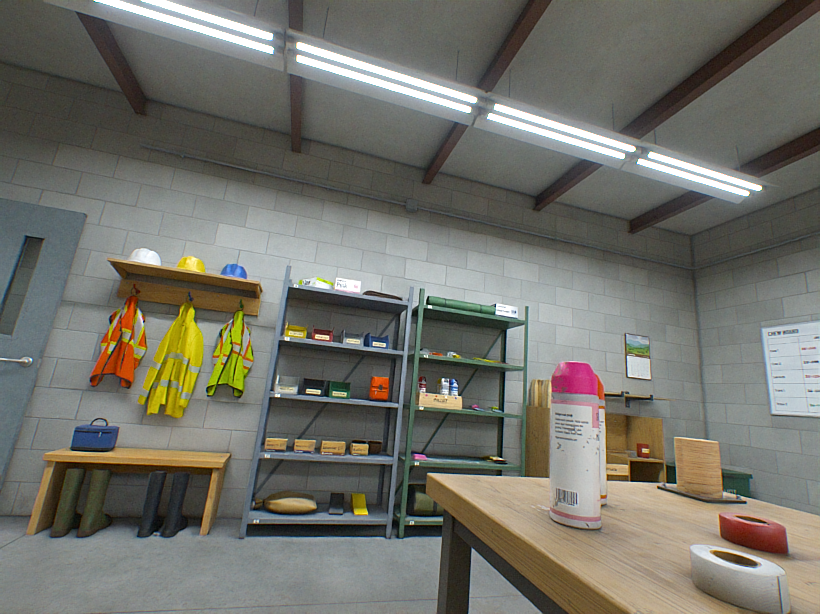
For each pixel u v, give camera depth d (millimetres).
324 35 2492
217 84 2997
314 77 2340
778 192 3676
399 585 2056
